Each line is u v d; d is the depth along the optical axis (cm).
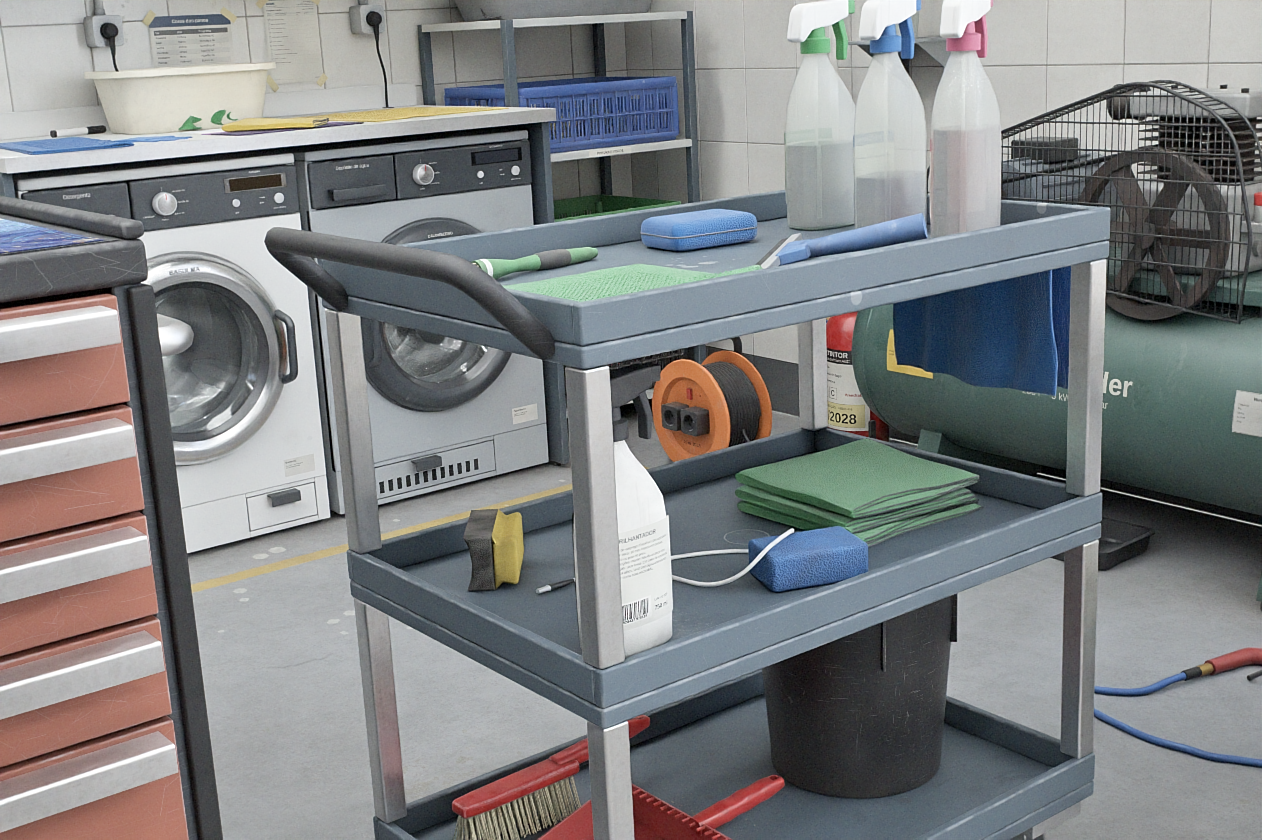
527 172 378.0
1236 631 275.0
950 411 331.8
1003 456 356.4
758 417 368.5
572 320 127.3
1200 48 318.5
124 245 105.6
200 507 341.2
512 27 387.3
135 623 110.2
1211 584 297.3
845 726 179.7
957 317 190.1
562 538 180.2
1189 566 307.2
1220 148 289.5
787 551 160.0
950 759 191.1
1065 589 178.6
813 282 141.8
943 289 152.9
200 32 383.7
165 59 379.4
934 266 151.5
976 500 184.1
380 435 365.8
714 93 437.4
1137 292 300.9
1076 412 172.6
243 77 357.9
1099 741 237.0
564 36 450.1
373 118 363.1
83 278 104.2
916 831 174.8
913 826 175.9
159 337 108.4
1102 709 247.6
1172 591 294.8
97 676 105.5
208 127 356.8
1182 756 231.1
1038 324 181.2
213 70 351.4
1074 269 169.2
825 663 177.9
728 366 371.6
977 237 154.7
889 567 155.4
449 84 429.5
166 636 113.0
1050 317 179.5
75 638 108.0
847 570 161.3
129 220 106.2
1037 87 351.7
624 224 183.9
